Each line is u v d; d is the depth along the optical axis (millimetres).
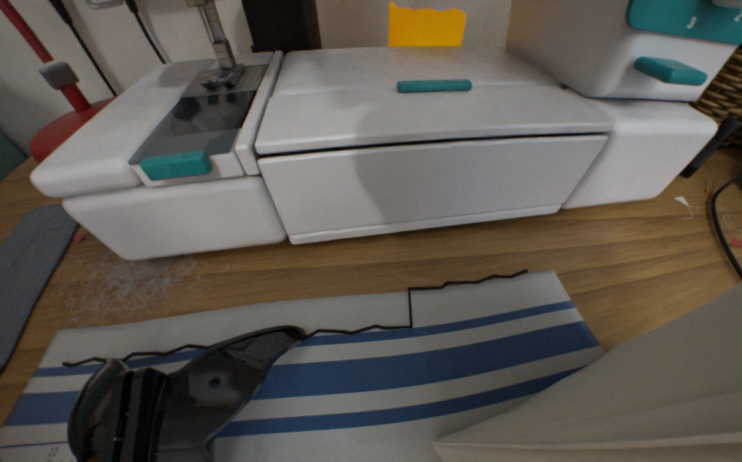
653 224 186
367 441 102
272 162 113
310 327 134
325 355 125
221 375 91
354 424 106
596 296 147
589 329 133
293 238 154
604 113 137
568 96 147
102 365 110
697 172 237
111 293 144
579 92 152
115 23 288
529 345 128
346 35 355
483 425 85
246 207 130
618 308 141
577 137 131
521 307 142
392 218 155
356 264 161
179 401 81
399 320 137
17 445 91
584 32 135
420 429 105
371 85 151
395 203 146
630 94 140
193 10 299
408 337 131
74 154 104
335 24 342
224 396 86
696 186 221
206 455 74
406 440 103
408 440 103
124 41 305
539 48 174
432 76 161
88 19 278
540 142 128
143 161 96
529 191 156
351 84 151
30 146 229
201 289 148
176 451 72
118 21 288
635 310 140
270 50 235
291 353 125
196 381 87
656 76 111
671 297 145
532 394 113
